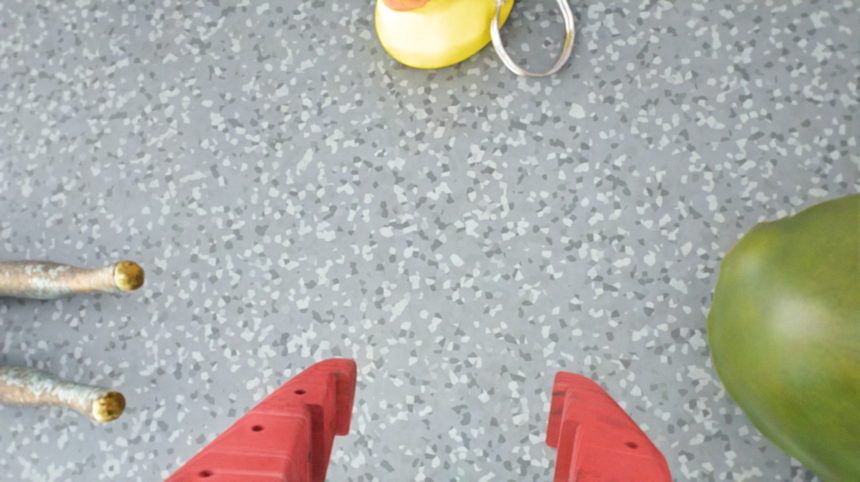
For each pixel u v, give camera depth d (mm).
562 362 207
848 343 130
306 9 239
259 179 230
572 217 214
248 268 225
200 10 244
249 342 221
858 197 146
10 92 249
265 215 228
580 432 94
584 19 225
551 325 209
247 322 222
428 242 219
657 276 208
